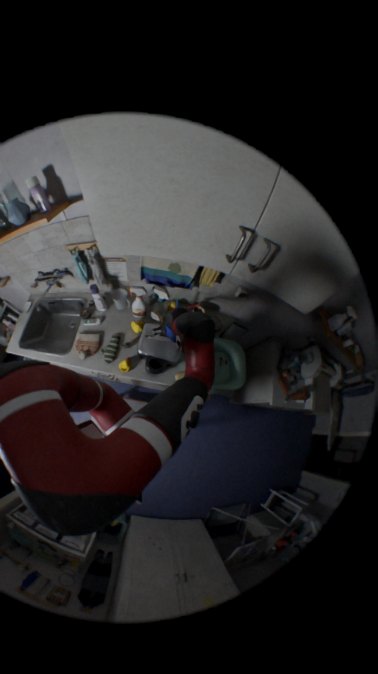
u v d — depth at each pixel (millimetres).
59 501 81
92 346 896
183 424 196
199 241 244
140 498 260
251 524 799
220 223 173
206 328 298
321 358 486
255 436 1374
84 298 1014
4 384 117
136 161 82
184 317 337
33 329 1126
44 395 137
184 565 417
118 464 130
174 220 210
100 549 889
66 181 231
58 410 141
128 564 496
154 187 139
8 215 254
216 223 178
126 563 510
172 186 127
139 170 103
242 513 1056
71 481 97
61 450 112
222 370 789
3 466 1642
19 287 1023
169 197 155
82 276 784
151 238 277
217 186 90
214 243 231
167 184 125
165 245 288
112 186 147
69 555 529
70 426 140
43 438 109
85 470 111
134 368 858
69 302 1080
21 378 131
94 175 118
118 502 103
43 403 130
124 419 462
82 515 81
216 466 1378
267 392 852
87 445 137
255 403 1060
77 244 582
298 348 721
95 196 173
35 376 147
